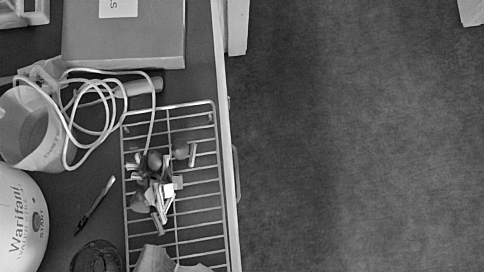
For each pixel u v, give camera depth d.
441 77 1.832
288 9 1.873
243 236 1.688
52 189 0.849
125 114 0.850
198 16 0.925
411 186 1.741
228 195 0.855
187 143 0.825
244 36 1.682
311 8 1.877
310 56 1.835
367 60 1.838
